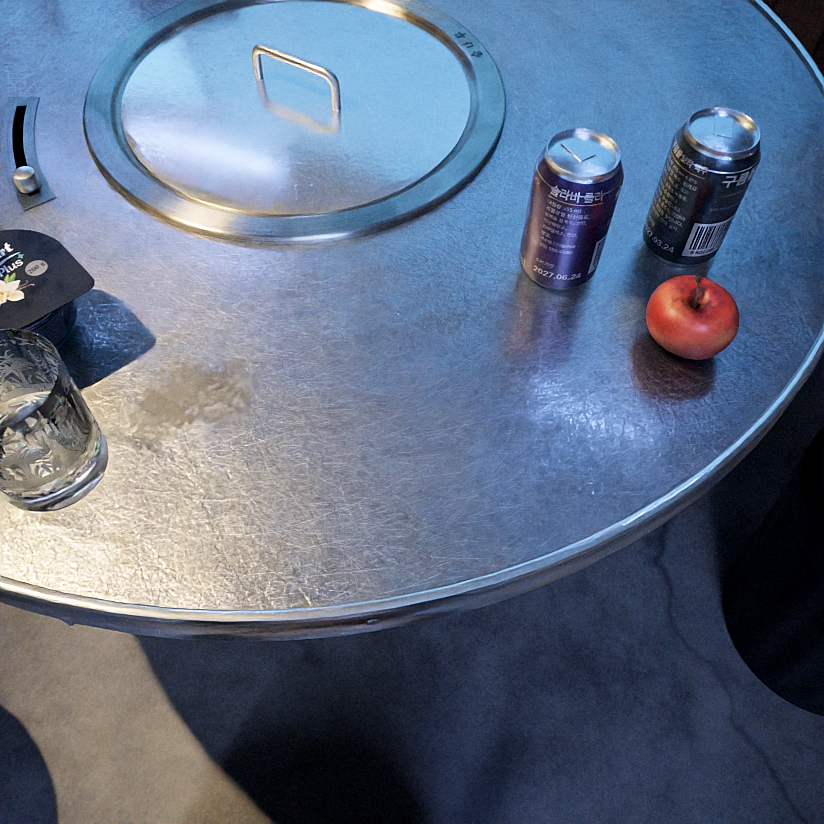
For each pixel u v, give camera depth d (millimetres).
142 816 1087
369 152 773
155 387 622
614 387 629
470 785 1115
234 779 1114
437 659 1210
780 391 629
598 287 687
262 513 564
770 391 629
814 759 1140
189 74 837
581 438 602
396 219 720
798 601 1016
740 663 1214
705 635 1237
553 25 905
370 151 774
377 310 669
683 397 625
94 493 570
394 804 1100
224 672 1194
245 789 1107
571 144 605
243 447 593
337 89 788
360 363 638
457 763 1130
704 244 669
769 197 753
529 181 760
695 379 635
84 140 783
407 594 530
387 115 805
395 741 1145
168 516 561
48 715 1157
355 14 904
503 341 653
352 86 830
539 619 1247
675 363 643
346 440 598
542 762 1133
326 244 710
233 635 542
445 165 761
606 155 600
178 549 548
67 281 600
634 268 700
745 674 1205
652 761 1136
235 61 851
